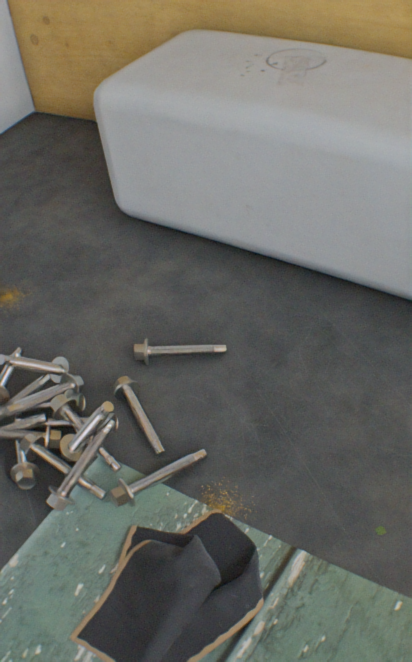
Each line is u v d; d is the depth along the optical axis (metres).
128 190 0.840
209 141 0.714
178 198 0.801
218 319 0.742
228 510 0.573
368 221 0.670
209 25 0.875
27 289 0.815
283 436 0.622
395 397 0.640
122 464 0.617
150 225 0.882
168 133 0.738
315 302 0.745
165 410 0.659
